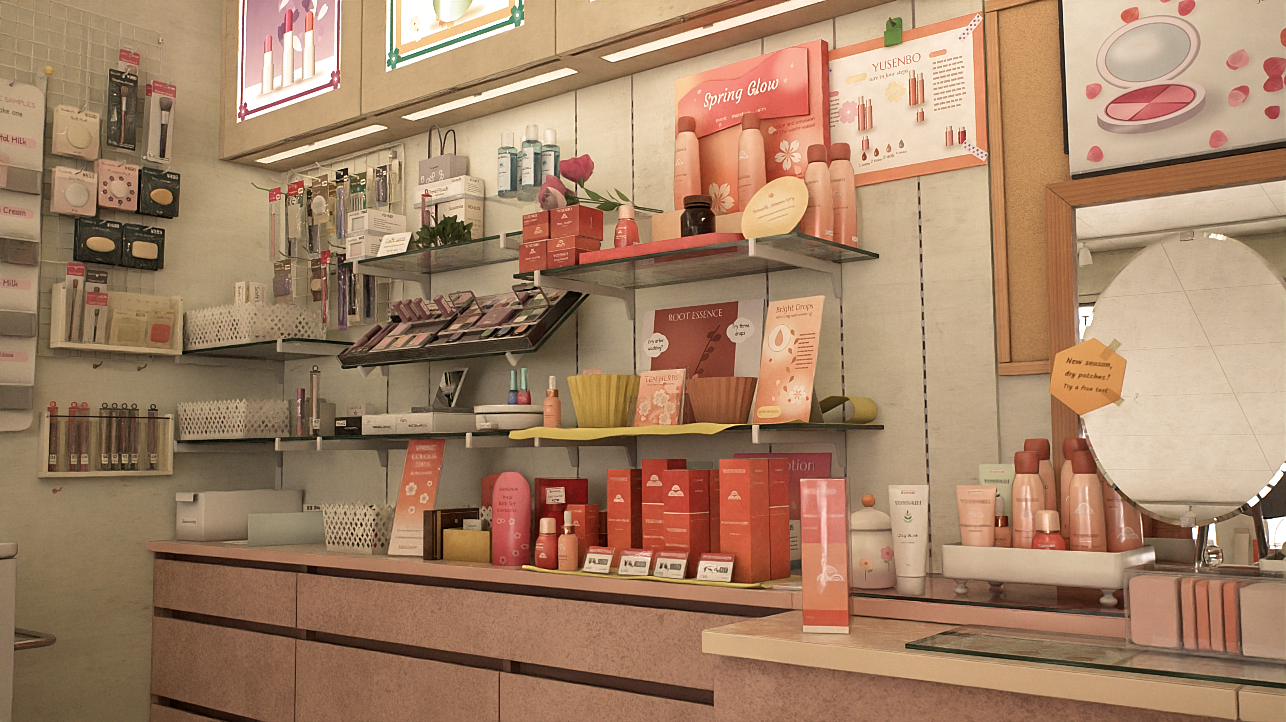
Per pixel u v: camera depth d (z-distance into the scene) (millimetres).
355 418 2544
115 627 2754
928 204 1951
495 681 2054
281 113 2868
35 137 2644
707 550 1894
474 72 2419
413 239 2549
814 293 2082
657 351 2286
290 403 2804
